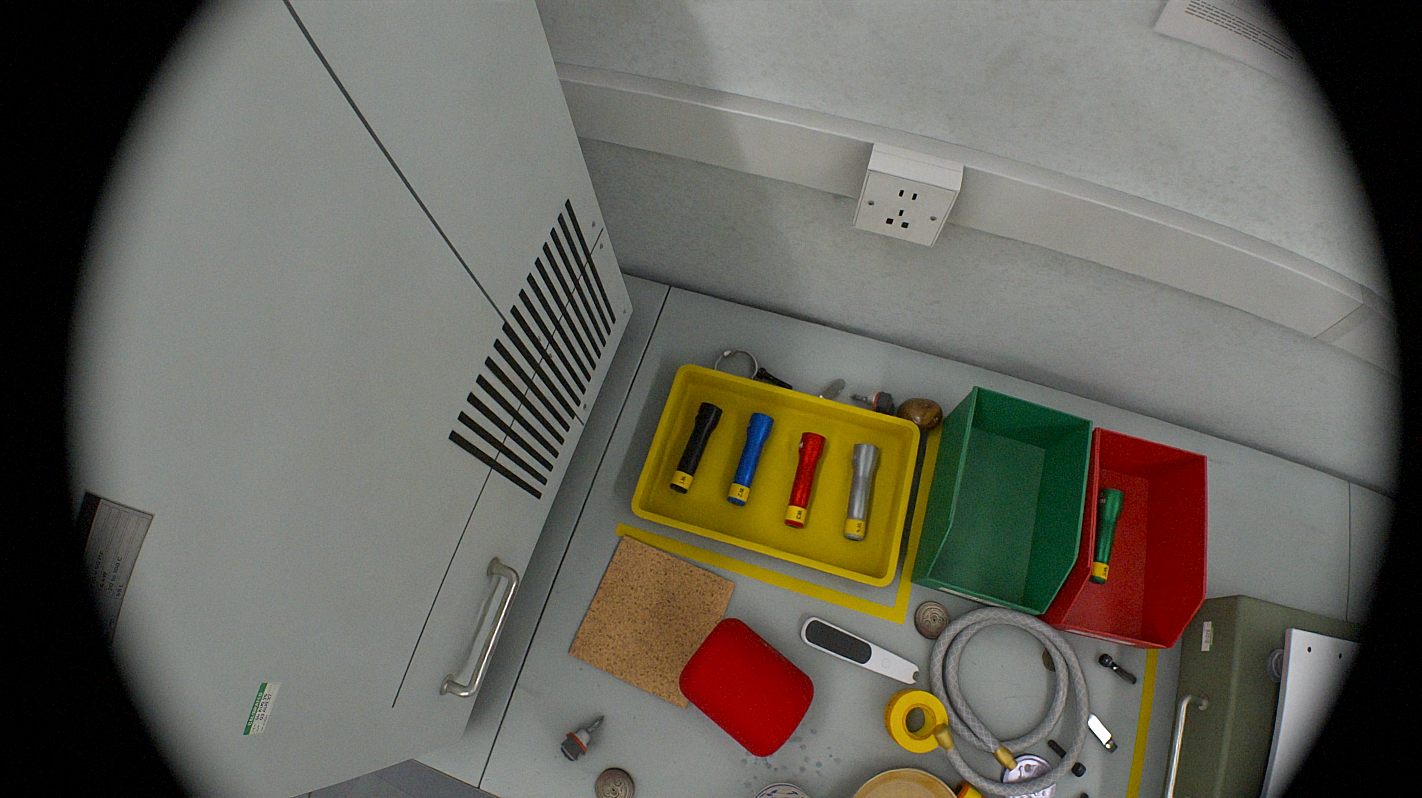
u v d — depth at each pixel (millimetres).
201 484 262
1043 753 663
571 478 794
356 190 314
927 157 526
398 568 454
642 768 666
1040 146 507
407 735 524
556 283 595
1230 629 607
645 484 751
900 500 739
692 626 720
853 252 732
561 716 687
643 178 722
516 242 500
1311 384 652
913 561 749
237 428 277
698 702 620
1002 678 696
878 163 523
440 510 496
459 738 645
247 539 298
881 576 718
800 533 760
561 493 786
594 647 712
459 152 392
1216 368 698
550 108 487
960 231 641
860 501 747
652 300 893
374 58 294
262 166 250
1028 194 532
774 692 603
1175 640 638
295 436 318
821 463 794
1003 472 786
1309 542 743
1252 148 425
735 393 827
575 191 578
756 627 723
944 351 877
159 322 220
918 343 879
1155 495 755
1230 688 576
